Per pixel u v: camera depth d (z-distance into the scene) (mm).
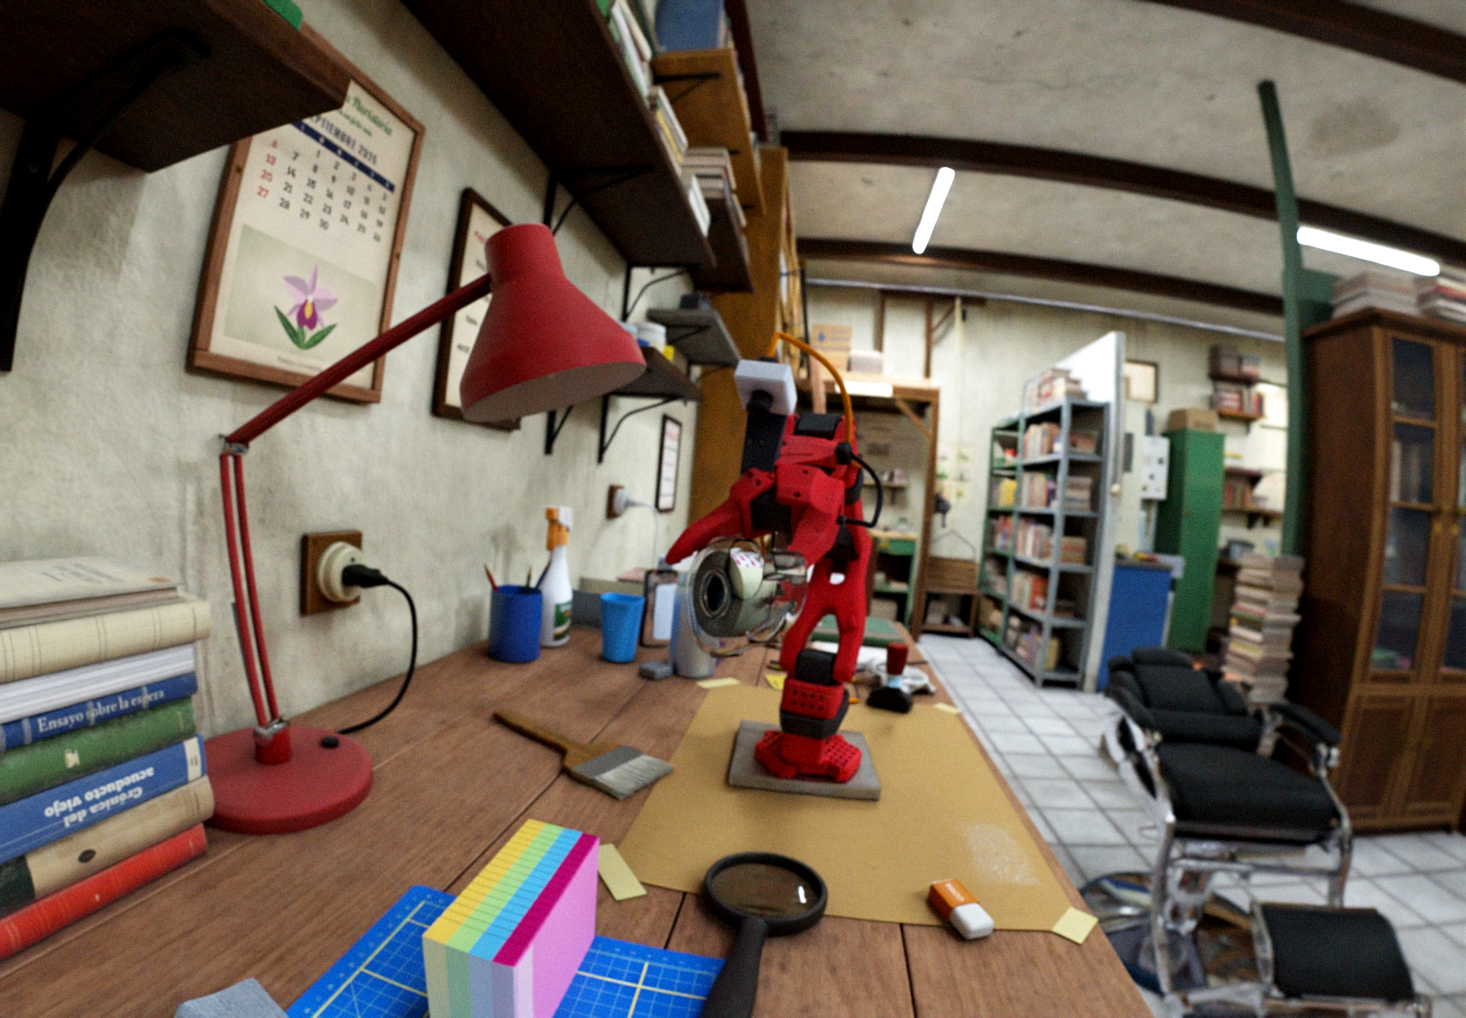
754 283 2506
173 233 384
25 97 224
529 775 530
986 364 5260
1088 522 3650
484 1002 208
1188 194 2601
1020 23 1946
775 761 549
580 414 1321
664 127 1081
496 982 207
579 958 291
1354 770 1383
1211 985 917
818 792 532
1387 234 2254
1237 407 4486
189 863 300
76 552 334
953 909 339
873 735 690
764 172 2494
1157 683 1536
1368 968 538
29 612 215
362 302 616
